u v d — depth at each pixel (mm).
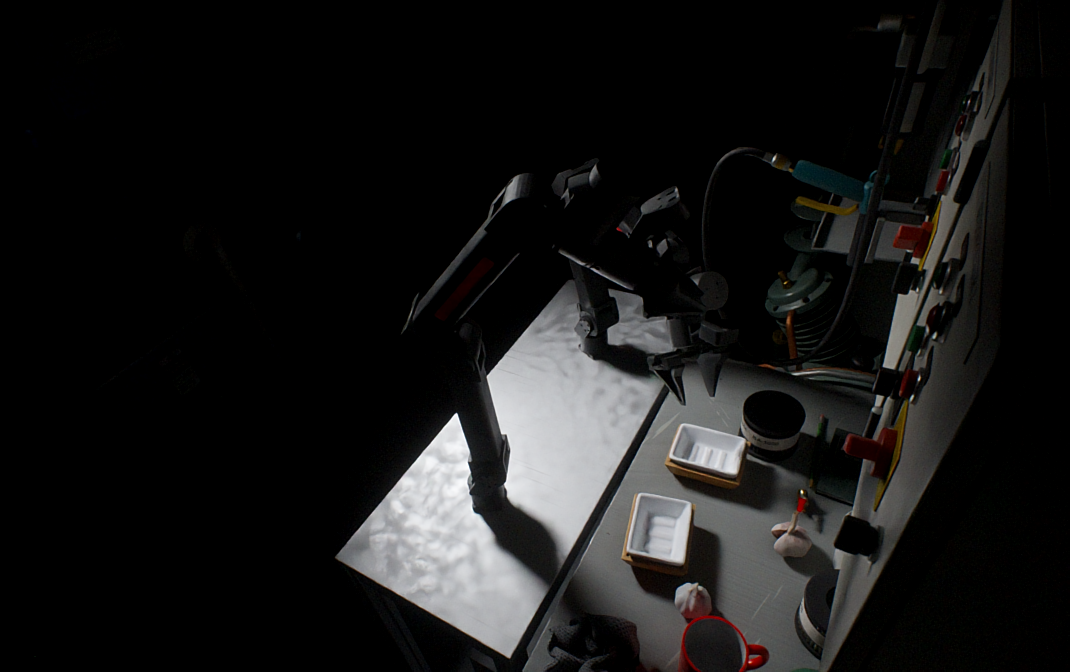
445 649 1797
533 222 683
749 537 969
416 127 3465
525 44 2816
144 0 2443
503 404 1296
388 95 3421
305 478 2299
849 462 1035
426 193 3708
